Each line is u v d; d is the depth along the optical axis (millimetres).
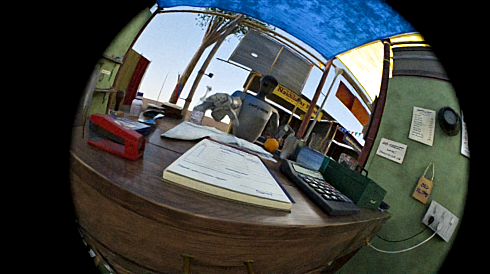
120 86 2429
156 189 74
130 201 55
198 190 103
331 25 720
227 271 142
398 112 598
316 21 742
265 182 168
